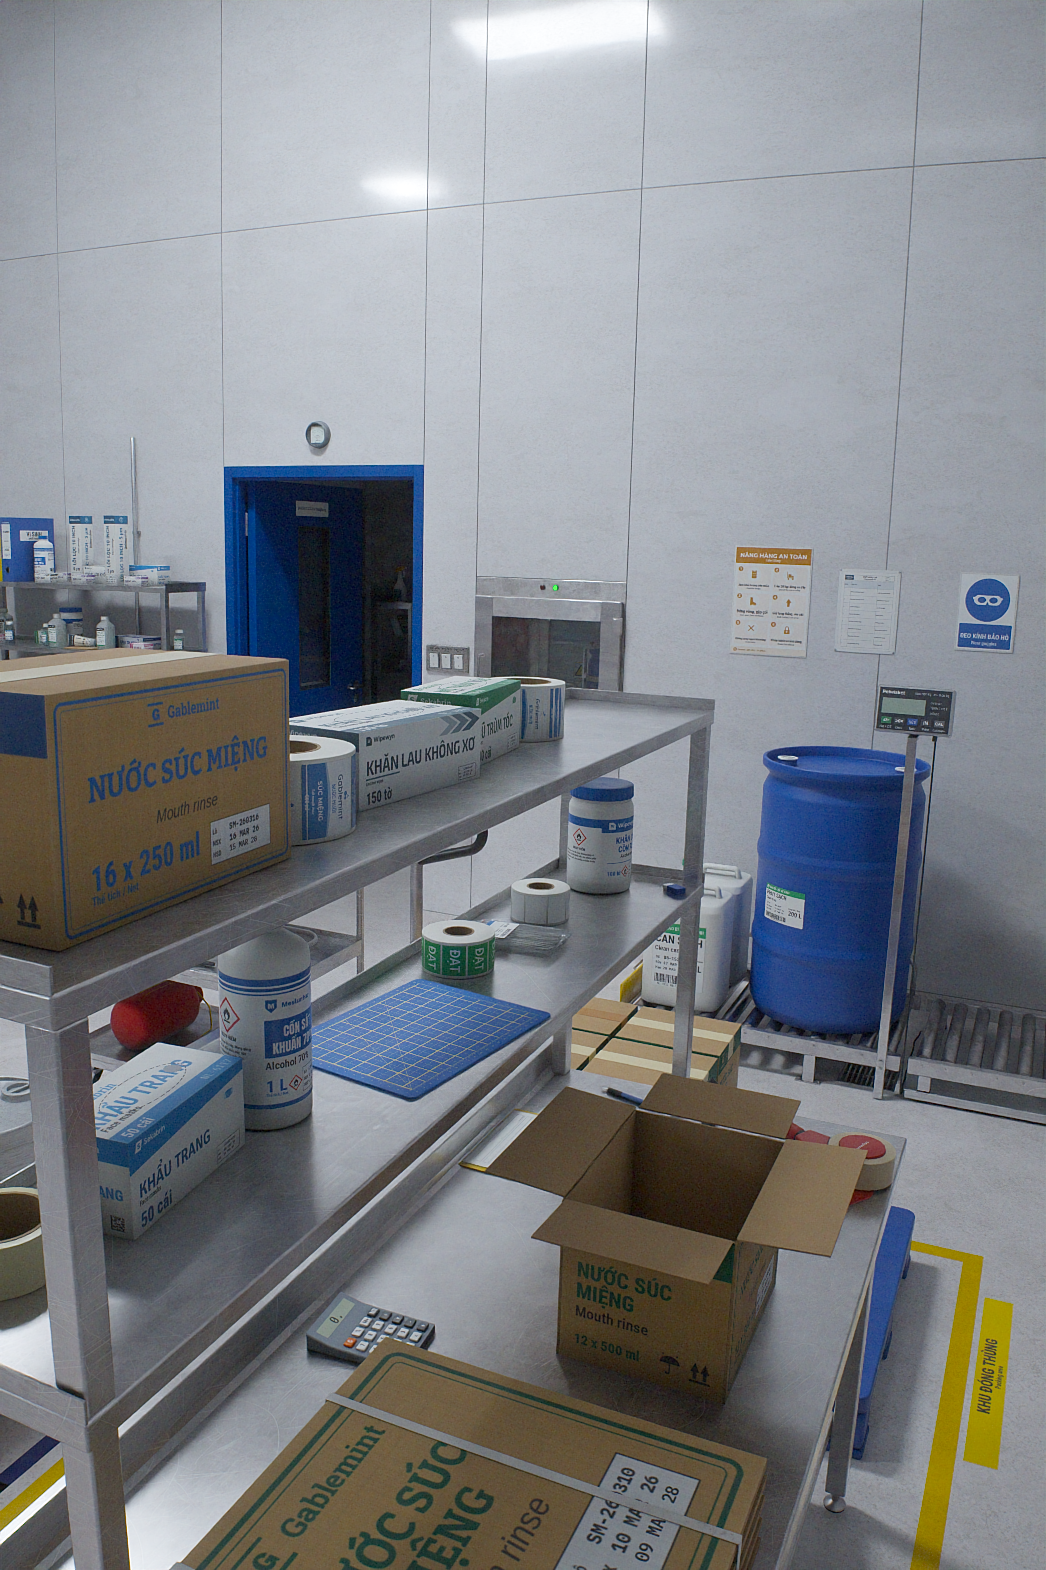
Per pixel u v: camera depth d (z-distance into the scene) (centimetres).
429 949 168.9
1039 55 401.2
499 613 520.6
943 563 445.3
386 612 857.4
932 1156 365.4
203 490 578.0
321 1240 107.2
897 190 428.5
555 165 479.0
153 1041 375.7
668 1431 124.1
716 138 451.4
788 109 438.7
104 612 616.9
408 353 520.6
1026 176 410.2
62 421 607.4
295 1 513.2
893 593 454.4
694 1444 122.2
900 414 442.2
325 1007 156.2
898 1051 443.2
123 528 564.3
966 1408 254.6
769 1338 156.3
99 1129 103.1
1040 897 451.4
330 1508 112.4
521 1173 151.9
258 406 556.9
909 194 427.1
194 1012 390.8
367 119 509.1
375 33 500.6
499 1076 140.9
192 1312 93.5
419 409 523.1
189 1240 103.3
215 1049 380.4
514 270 494.1
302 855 108.8
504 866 545.2
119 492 599.5
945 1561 213.5
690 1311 143.2
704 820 215.3
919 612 452.0
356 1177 114.8
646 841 514.5
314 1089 133.1
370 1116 127.2
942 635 449.9
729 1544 109.2
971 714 450.5
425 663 543.8
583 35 464.8
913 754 378.8
